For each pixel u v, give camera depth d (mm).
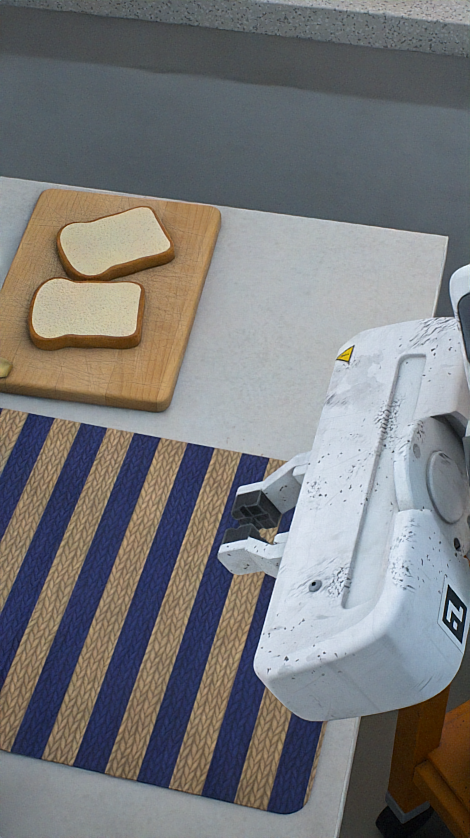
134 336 1189
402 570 564
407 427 616
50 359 1191
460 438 649
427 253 1288
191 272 1255
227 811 948
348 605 584
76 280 1244
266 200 1582
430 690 576
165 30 1442
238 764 966
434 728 1513
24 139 1592
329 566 603
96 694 1003
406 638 560
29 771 969
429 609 570
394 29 1348
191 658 1020
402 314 1240
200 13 1381
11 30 1483
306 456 674
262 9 1363
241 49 1439
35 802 954
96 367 1184
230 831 939
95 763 969
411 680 570
